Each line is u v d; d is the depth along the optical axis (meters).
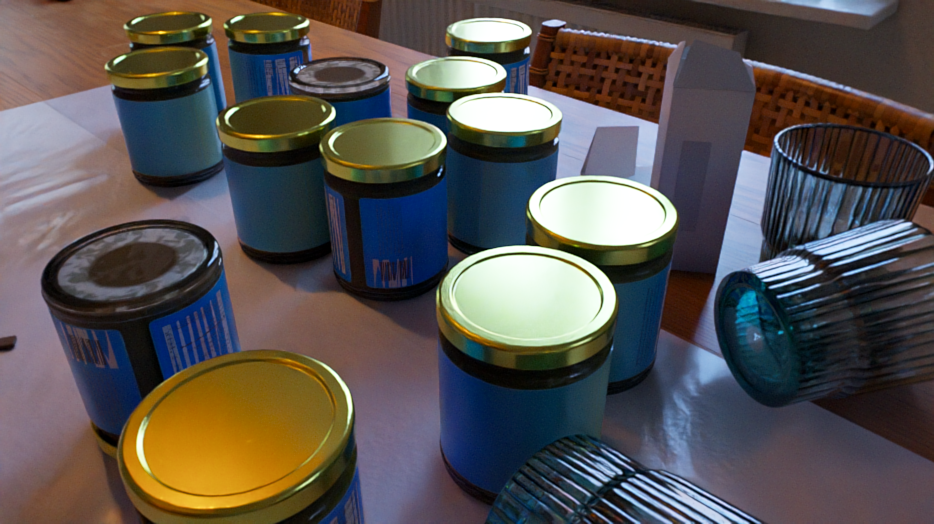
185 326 0.311
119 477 0.335
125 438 0.231
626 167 0.563
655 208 0.361
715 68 0.411
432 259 0.446
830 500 0.323
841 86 0.671
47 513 0.318
